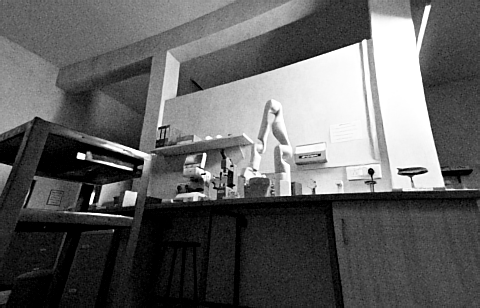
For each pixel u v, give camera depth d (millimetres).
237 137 2222
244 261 2046
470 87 4107
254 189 1609
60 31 3535
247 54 3665
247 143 2342
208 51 3211
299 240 1911
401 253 1194
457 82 4192
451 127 4036
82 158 1400
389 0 2139
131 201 2156
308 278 1816
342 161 1947
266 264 1965
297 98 2280
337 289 1262
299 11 2683
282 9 2664
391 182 1775
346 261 1268
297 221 1956
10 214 1124
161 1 3002
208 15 3082
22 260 4849
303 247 1885
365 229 1273
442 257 1141
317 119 2136
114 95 4812
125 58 3571
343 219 1323
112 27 3386
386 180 1790
